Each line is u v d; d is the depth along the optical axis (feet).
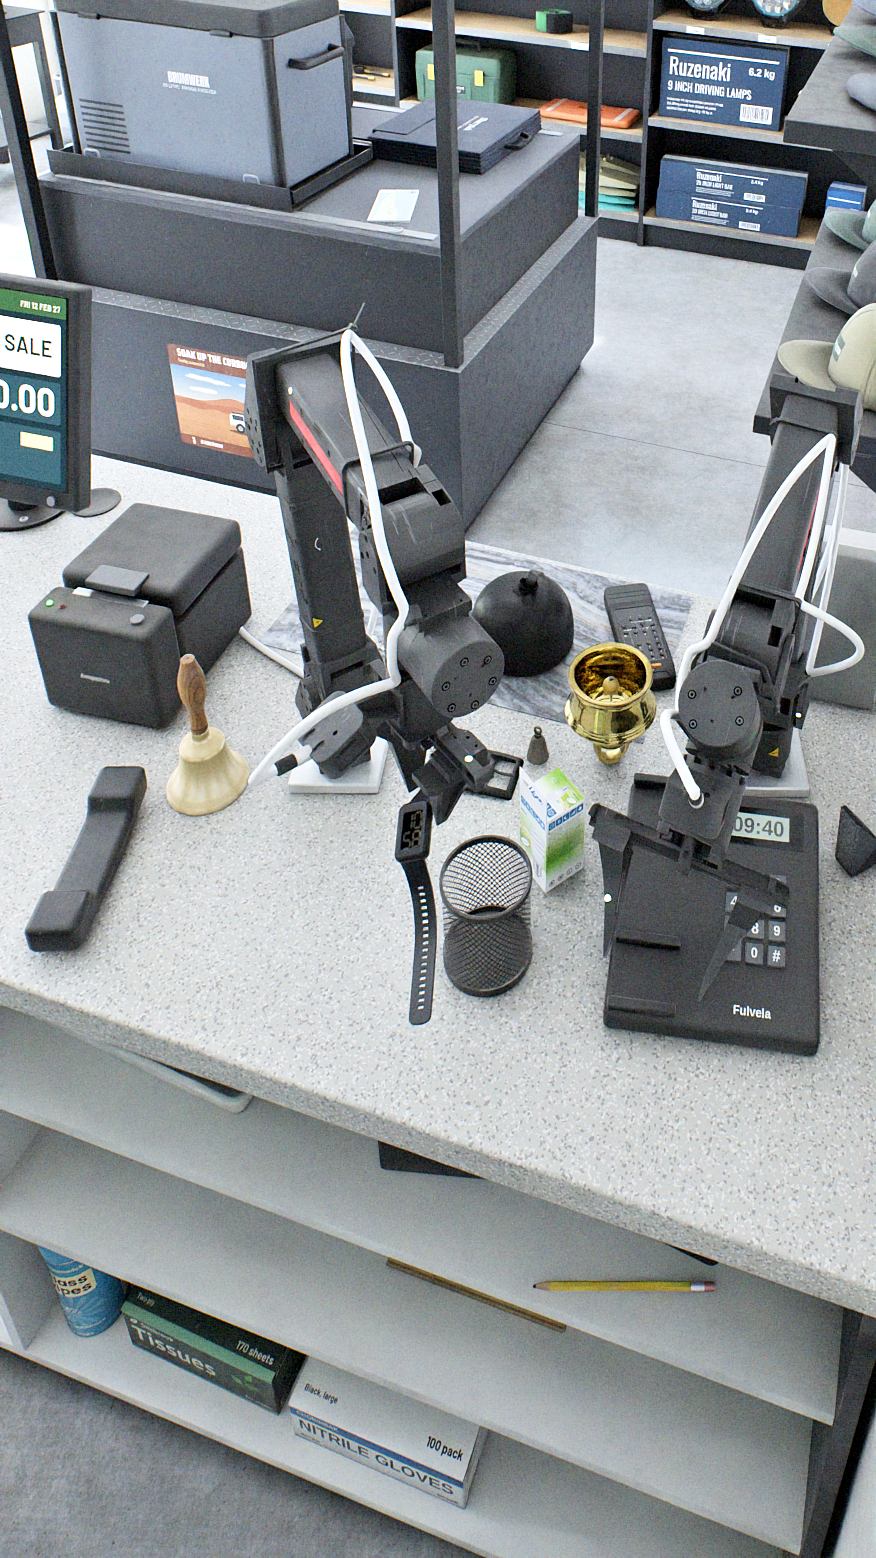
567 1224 3.480
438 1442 4.185
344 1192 3.516
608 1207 2.717
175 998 3.046
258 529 4.905
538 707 4.077
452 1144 2.787
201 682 3.476
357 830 3.562
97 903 3.215
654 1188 2.714
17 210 16.405
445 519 2.687
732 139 16.851
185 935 3.209
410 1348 3.875
